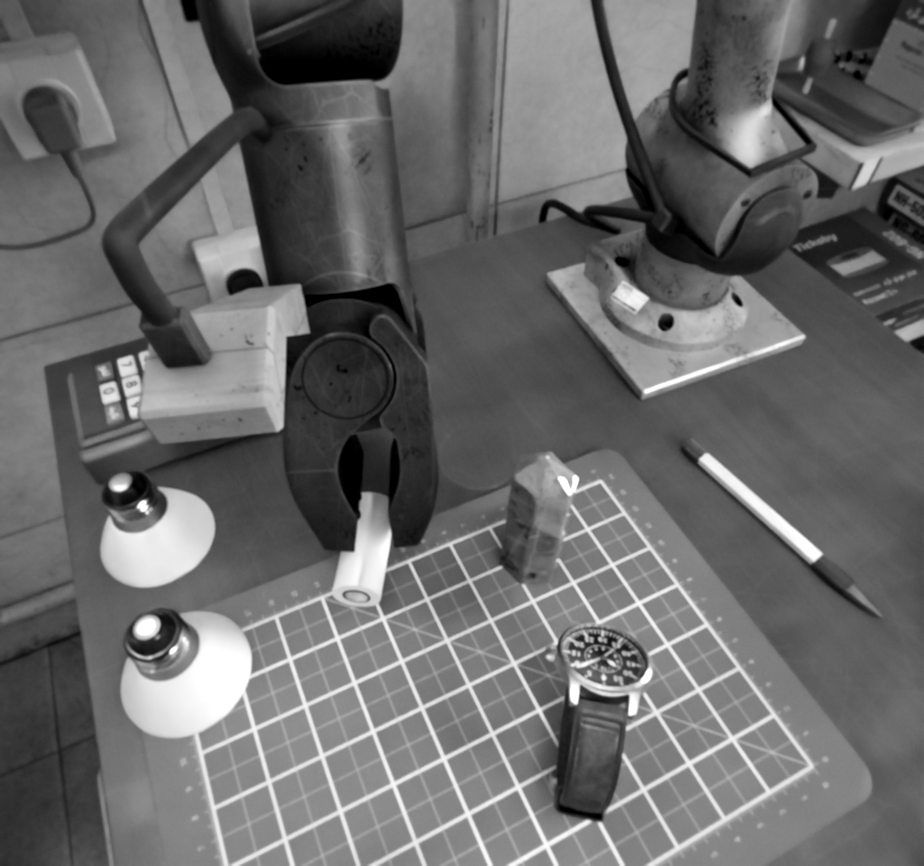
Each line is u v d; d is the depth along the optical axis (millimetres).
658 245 440
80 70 508
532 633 349
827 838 295
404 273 302
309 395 294
